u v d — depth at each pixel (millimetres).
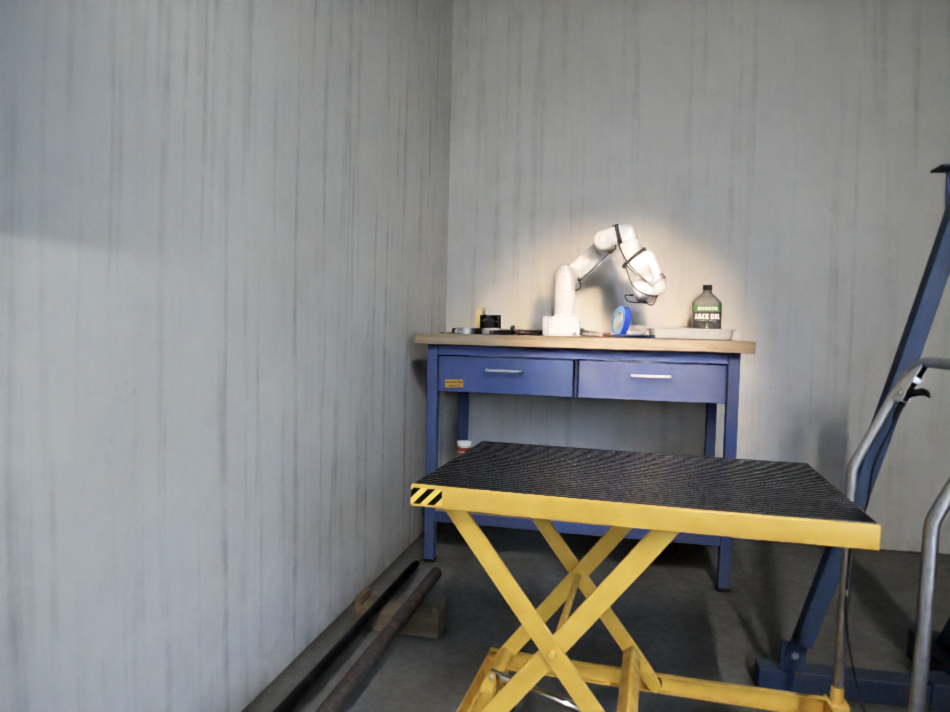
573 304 2537
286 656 1661
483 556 1092
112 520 1067
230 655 1413
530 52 2954
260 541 1526
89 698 1021
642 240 2871
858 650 1801
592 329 2933
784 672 1575
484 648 1793
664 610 2064
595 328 2930
